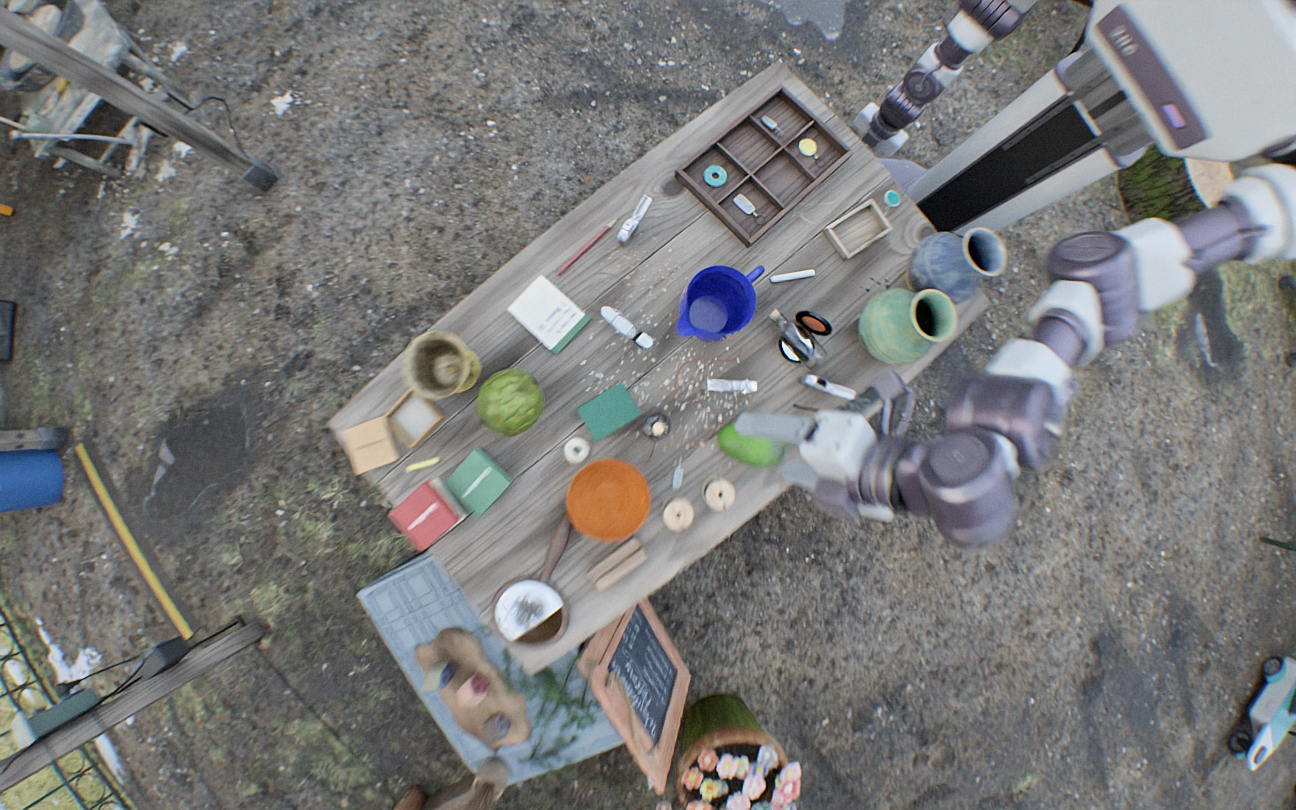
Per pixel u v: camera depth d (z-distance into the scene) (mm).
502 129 1616
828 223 793
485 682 1149
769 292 810
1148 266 347
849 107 1473
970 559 1471
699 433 831
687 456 841
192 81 1770
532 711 1187
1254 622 1242
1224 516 1286
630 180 830
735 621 1575
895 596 1509
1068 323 370
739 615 1573
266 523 1760
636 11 1546
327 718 1763
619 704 1153
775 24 1489
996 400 358
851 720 1533
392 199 1667
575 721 1157
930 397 1479
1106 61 389
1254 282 1214
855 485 430
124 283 1827
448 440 880
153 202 1800
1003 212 913
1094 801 1384
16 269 1940
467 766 1700
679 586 1594
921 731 1501
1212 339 1281
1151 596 1356
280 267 1725
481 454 837
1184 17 246
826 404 804
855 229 784
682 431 834
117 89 973
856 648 1528
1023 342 376
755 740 1248
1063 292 382
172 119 1184
